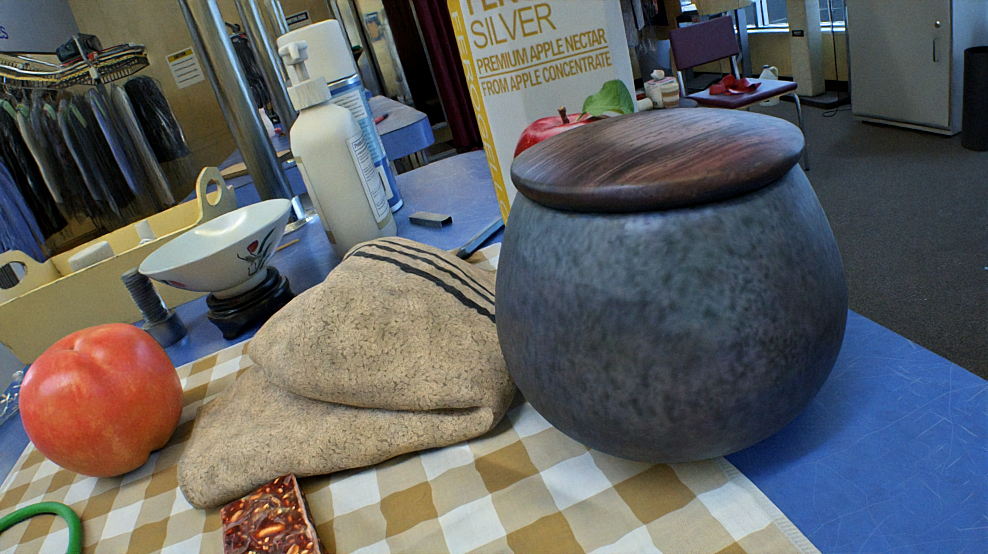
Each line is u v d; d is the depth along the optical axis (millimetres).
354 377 216
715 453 154
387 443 215
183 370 357
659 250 136
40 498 259
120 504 240
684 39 2663
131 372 246
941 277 1589
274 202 424
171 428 268
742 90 2509
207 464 221
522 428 222
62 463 231
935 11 2259
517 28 232
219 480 214
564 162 155
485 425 216
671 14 2779
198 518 219
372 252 263
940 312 1454
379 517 198
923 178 2207
